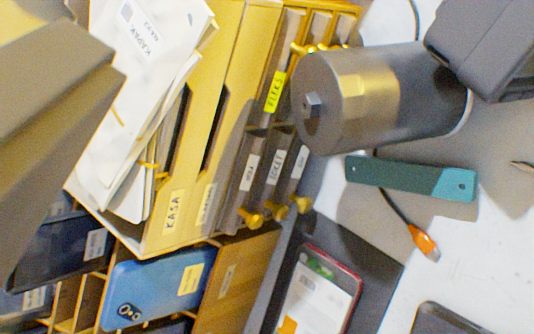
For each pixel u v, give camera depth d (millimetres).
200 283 591
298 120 459
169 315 643
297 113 458
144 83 404
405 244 541
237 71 453
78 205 589
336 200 583
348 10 522
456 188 480
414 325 536
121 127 423
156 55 388
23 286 542
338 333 592
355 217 571
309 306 610
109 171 445
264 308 666
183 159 460
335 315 590
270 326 660
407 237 538
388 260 552
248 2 424
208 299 594
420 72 428
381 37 528
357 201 567
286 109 522
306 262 606
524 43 356
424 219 525
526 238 471
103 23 419
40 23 506
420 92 426
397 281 549
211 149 484
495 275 491
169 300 573
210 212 523
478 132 484
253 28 441
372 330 574
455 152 499
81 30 51
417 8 503
